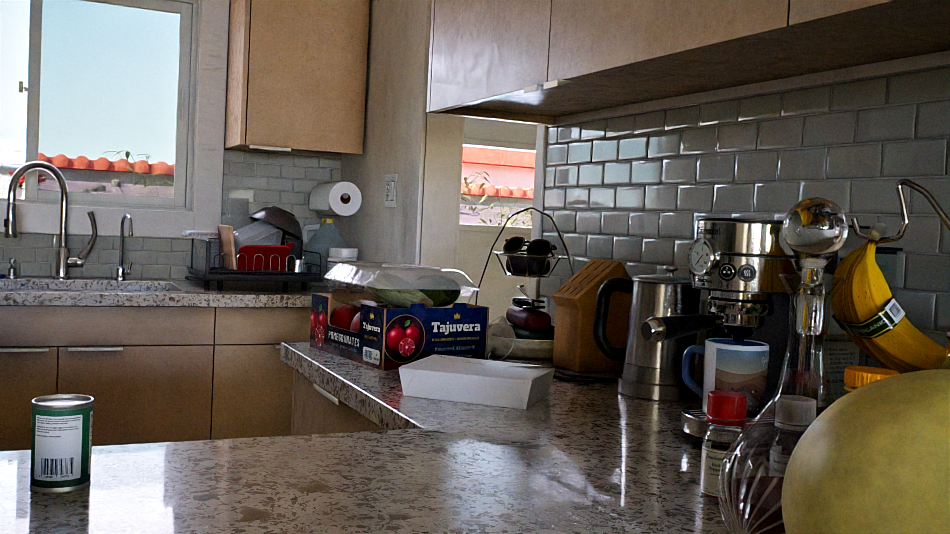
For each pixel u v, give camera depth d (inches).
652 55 50.40
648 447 45.29
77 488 33.85
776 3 41.84
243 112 128.67
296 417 75.45
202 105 138.08
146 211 135.58
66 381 110.79
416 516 32.90
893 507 21.77
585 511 34.48
